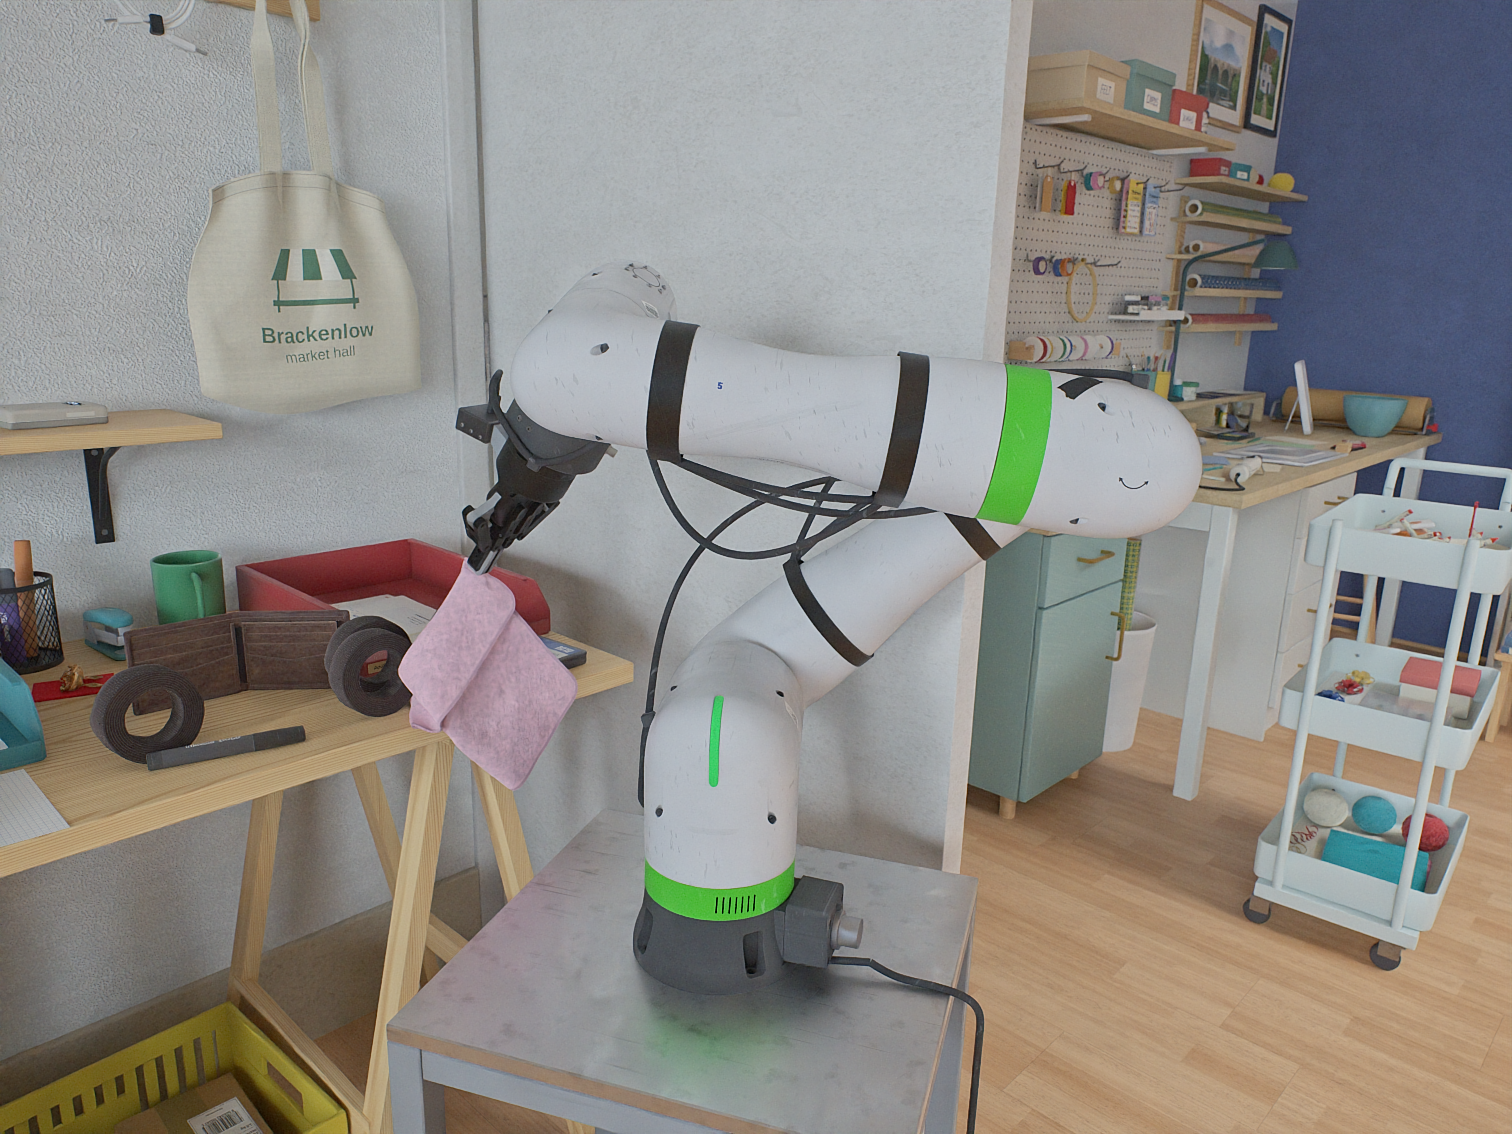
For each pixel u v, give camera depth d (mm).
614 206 1437
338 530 1576
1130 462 798
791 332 1262
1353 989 1895
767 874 917
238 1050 1438
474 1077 858
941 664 1193
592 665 1286
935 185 1098
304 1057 1344
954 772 1218
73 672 1154
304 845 1634
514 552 1740
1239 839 2409
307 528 1541
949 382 813
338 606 1468
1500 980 1932
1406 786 2699
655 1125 812
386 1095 1221
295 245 1388
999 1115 1581
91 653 1278
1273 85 3694
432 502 1678
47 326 1266
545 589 1697
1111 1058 1706
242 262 1333
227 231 1328
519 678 1179
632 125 1388
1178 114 2859
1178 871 2267
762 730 889
